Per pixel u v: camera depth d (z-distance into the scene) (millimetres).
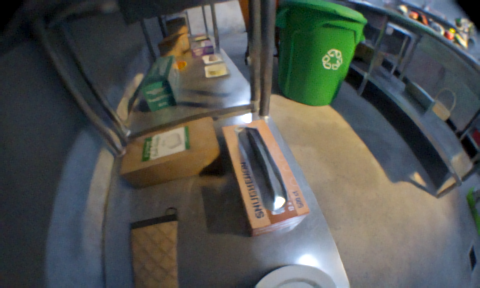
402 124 988
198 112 684
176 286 330
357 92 1220
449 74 656
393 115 1050
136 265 350
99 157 509
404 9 364
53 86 247
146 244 380
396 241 545
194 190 484
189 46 1385
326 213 667
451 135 602
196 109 698
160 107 726
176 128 492
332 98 1012
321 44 652
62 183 304
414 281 411
